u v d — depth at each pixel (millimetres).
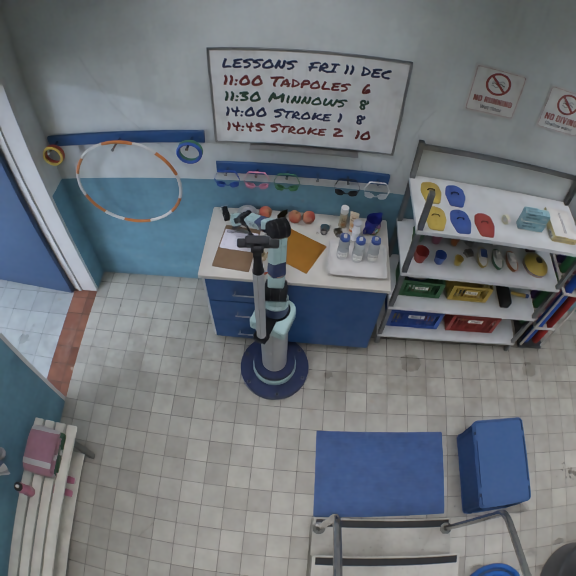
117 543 2568
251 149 2431
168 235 3244
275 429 3042
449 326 3242
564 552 2314
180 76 2107
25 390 2525
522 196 2496
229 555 2573
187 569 2507
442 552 2413
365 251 2756
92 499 2720
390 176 2585
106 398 3123
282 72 2044
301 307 2873
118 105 2270
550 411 3069
